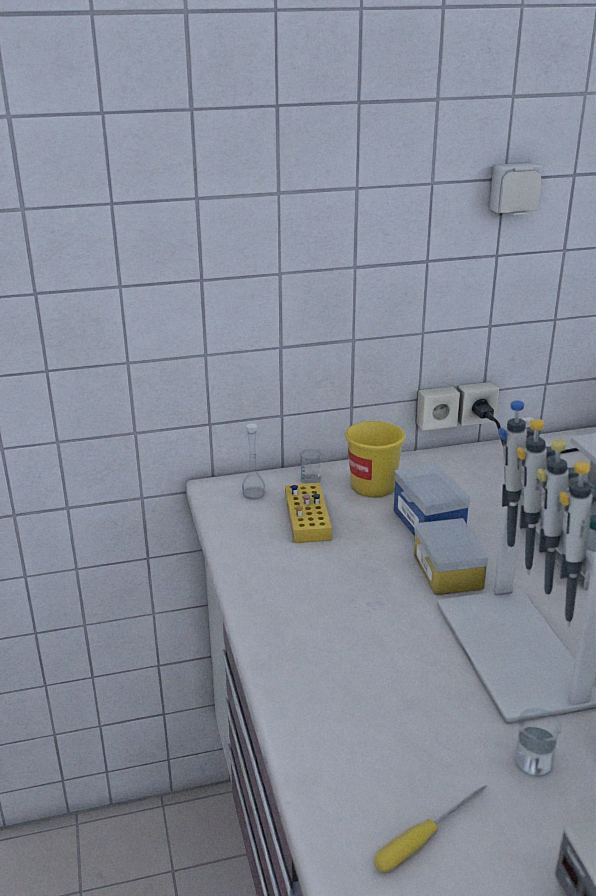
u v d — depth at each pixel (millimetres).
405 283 1760
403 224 1703
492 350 1882
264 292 1694
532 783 1134
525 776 1144
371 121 1598
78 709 2039
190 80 1492
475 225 1741
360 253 1707
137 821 2159
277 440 1849
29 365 1643
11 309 1588
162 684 2068
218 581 1521
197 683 2094
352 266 1716
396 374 1849
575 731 1211
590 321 1911
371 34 1530
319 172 1616
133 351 1682
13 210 1515
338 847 1052
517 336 1882
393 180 1659
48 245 1554
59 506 1791
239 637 1389
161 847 2094
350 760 1169
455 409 1878
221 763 2232
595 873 917
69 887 2004
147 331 1671
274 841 1362
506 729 1215
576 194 1766
